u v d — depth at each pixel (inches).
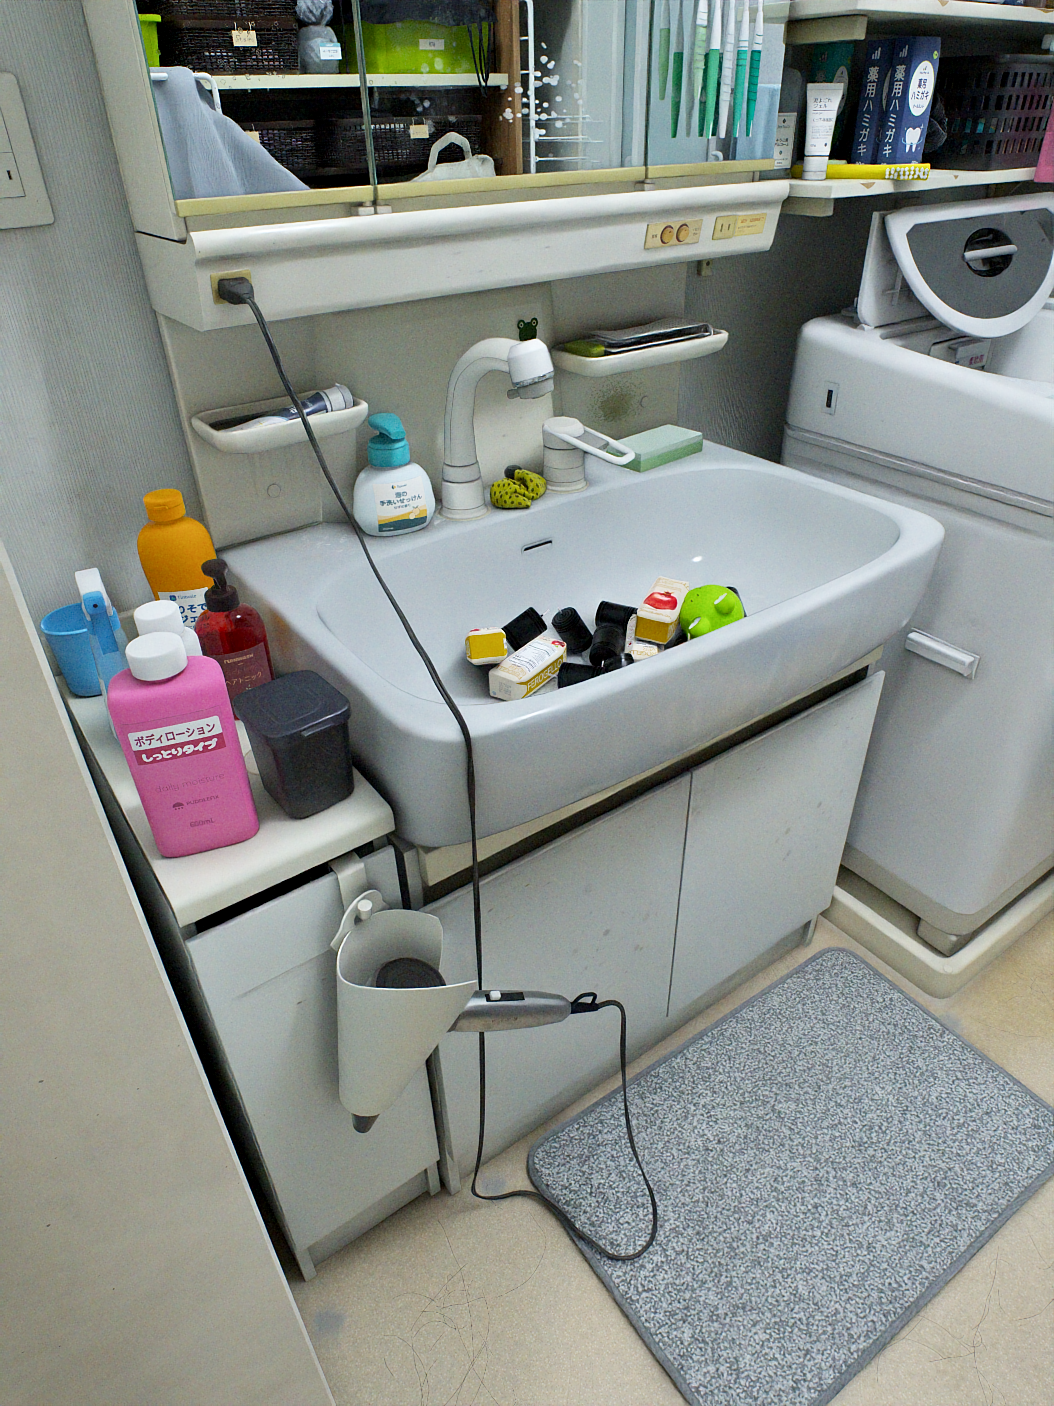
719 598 40.46
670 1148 49.54
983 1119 50.40
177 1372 16.17
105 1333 14.47
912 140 45.21
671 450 49.71
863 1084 52.46
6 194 31.44
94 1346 14.45
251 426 36.84
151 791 28.22
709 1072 53.35
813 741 47.21
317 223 31.46
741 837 47.28
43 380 35.00
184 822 29.19
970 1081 52.36
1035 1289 43.24
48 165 32.02
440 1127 44.46
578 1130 50.46
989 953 58.66
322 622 35.66
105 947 11.12
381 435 40.51
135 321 35.97
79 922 10.74
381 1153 41.80
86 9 30.20
